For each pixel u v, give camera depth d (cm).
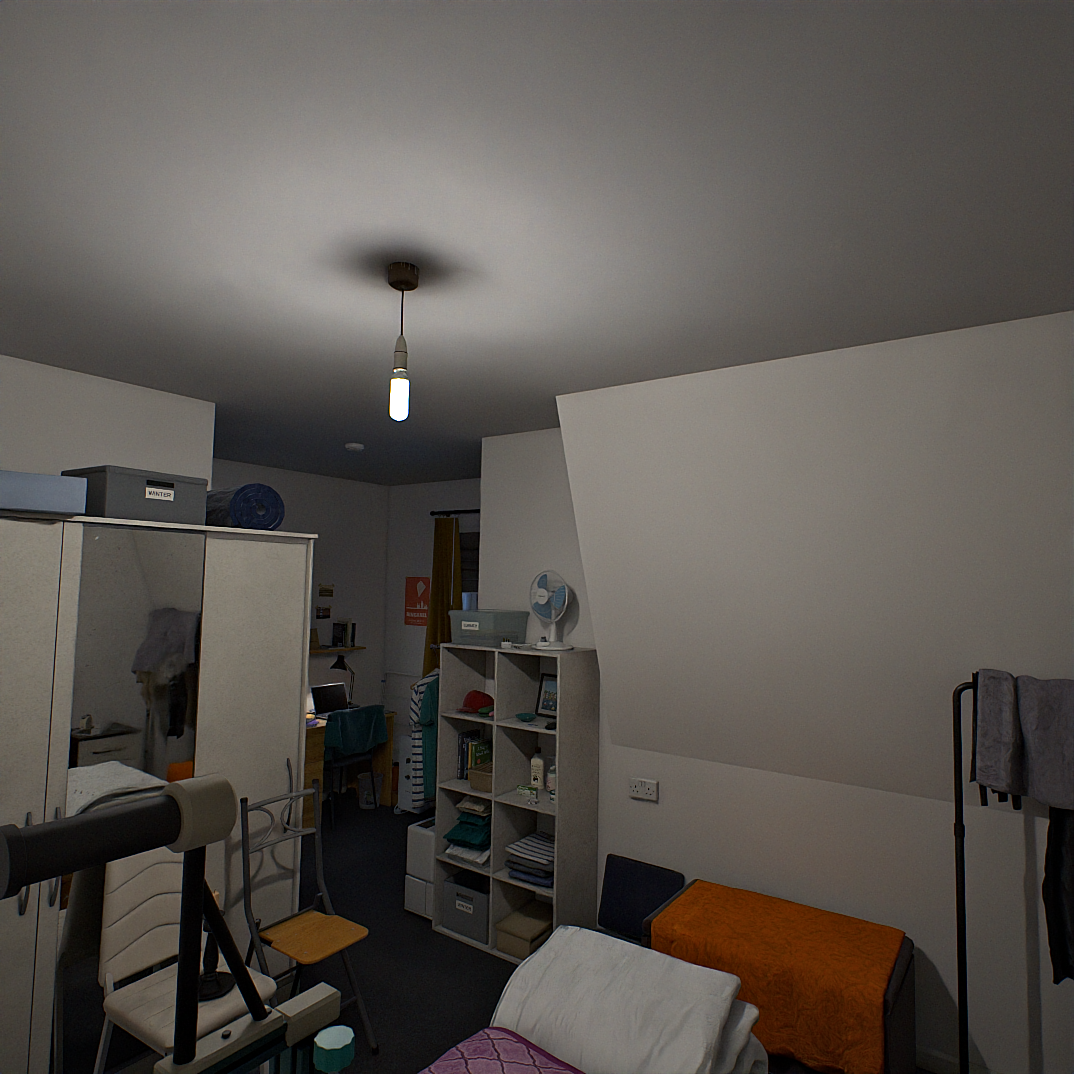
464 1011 297.7
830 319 223.6
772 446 273.0
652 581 318.1
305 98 125.1
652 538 312.5
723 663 308.6
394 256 185.7
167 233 175.6
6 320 238.5
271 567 304.4
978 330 227.1
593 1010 191.6
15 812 225.2
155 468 323.1
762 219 163.4
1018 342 222.1
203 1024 214.7
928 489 246.7
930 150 136.6
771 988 242.1
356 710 530.7
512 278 197.8
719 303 212.6
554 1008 195.1
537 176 147.8
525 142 136.5
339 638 579.2
